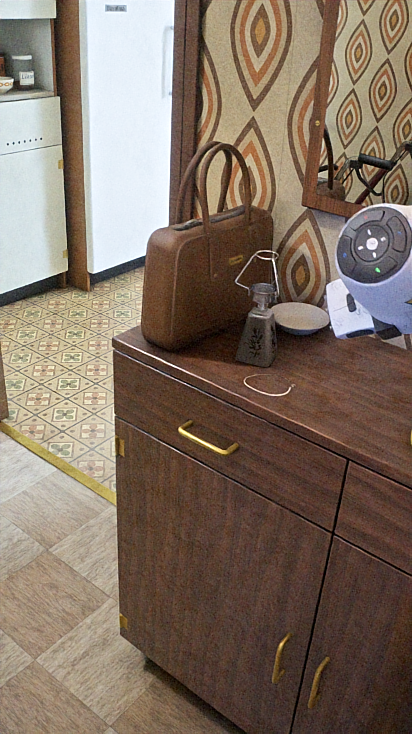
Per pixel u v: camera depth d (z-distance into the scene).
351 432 0.901
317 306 1.208
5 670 1.498
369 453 0.861
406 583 0.898
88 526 1.918
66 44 2.824
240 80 1.135
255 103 1.133
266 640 1.147
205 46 1.153
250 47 1.099
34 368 2.677
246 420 0.978
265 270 1.166
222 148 1.003
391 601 0.927
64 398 2.497
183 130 1.240
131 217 3.354
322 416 0.932
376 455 0.858
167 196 3.514
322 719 1.130
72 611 1.654
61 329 2.985
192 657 1.325
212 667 1.292
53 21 2.764
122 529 1.311
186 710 1.438
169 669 1.404
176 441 1.100
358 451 0.867
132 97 3.068
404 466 0.841
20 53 2.940
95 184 3.082
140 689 1.476
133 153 3.204
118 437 1.202
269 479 0.993
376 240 0.564
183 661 1.354
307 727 1.167
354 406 0.958
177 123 1.243
